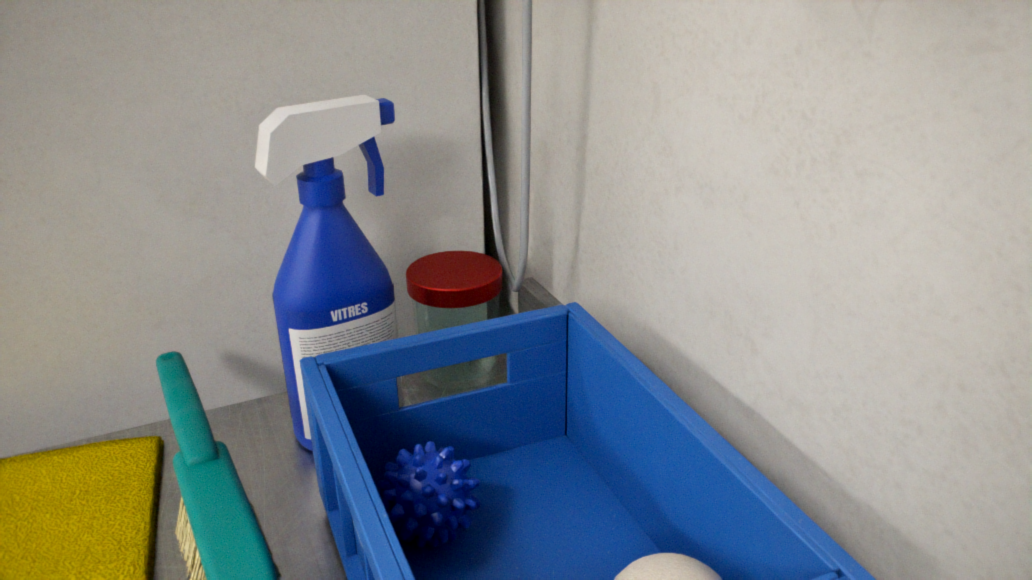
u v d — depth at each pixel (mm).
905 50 366
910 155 375
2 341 657
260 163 567
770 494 420
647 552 531
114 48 609
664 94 541
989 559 377
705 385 564
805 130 432
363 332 624
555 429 638
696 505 478
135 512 580
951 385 379
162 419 740
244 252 712
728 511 447
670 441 493
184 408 584
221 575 457
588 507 570
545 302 746
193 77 640
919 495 409
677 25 514
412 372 569
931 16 351
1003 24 322
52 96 605
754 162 474
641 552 531
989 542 375
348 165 720
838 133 412
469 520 536
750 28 455
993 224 343
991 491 369
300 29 659
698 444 463
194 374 736
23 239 634
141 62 621
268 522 583
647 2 538
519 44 723
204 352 732
